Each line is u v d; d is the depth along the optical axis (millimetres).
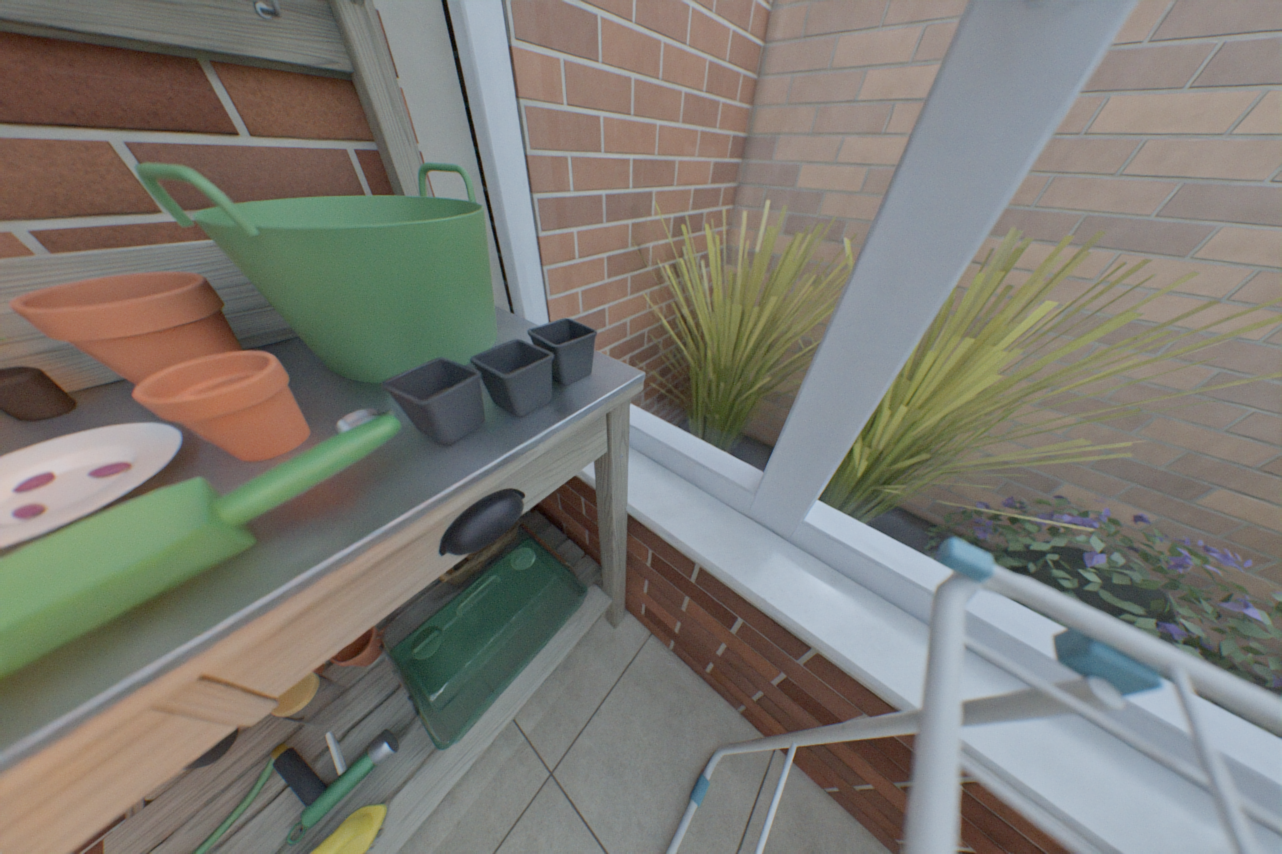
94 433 299
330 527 252
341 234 289
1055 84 225
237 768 617
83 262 342
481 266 409
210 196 249
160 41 342
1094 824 347
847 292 358
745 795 758
